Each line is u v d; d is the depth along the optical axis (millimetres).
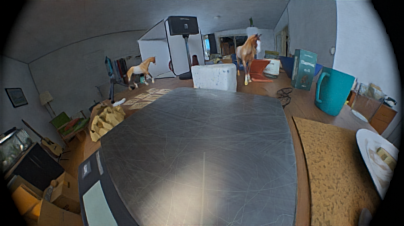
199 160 56
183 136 76
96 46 1480
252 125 75
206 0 1463
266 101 105
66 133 875
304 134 76
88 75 1577
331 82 65
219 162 53
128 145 71
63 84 926
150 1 1108
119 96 415
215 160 54
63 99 998
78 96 1426
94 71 1715
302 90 196
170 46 424
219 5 1720
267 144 55
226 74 155
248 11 1867
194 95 147
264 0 1054
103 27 1183
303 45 873
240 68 475
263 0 1068
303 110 118
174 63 482
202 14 2352
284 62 295
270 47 3680
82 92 1523
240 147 59
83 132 1459
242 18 2538
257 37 162
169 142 72
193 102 127
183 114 105
